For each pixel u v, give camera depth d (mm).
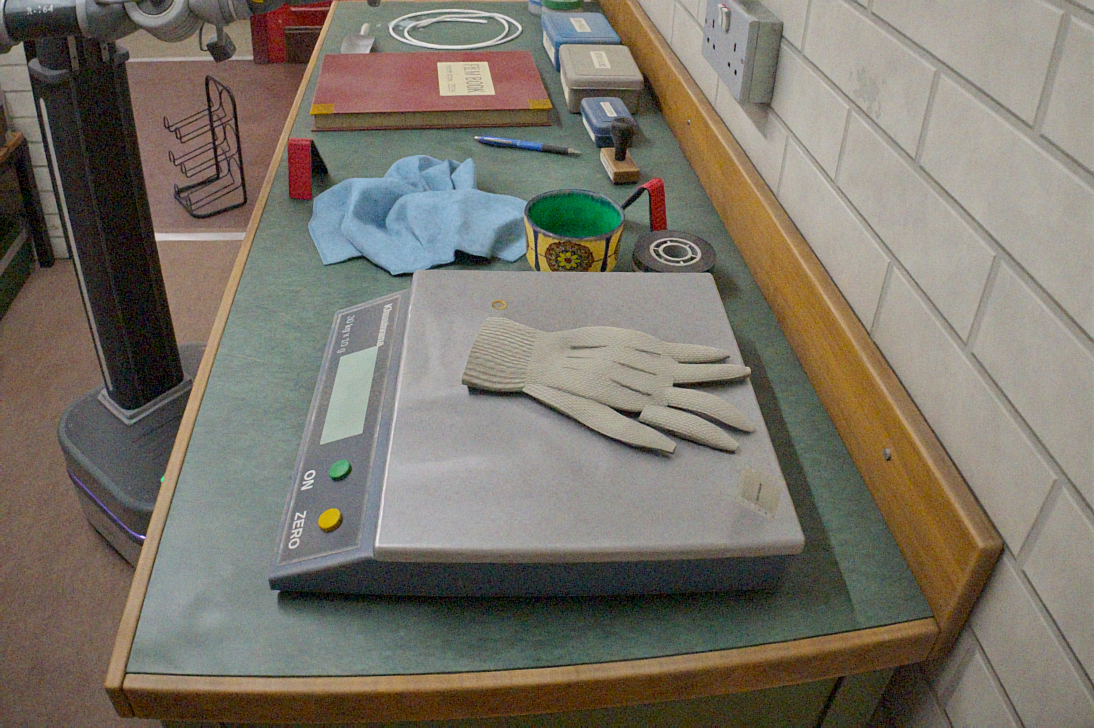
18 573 1462
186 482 599
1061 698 412
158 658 469
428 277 744
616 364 625
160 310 1530
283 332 764
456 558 495
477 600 530
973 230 527
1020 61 476
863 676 541
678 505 530
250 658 478
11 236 2223
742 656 498
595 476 550
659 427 586
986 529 489
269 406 678
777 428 684
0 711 1206
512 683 478
